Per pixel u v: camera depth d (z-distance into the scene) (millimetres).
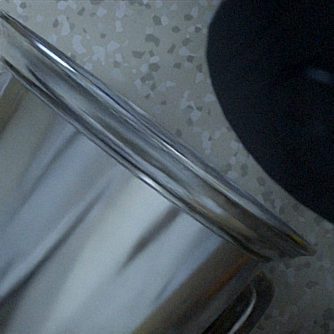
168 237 152
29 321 160
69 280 156
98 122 148
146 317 160
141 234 152
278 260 166
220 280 162
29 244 158
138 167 148
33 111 162
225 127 247
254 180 246
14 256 160
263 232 150
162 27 250
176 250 154
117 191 151
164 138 140
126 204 151
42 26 254
